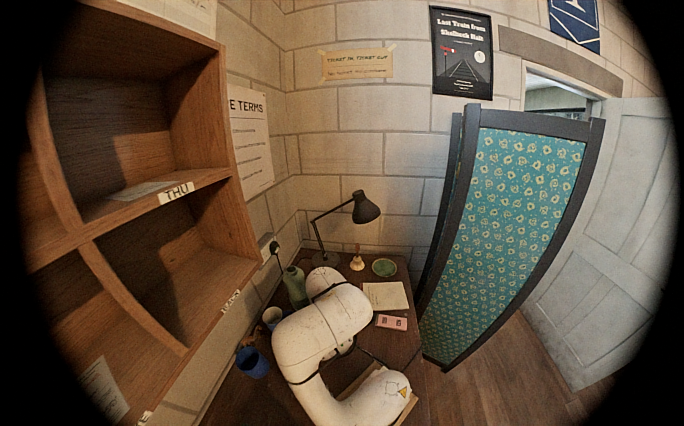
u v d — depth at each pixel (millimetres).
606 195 443
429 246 933
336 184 879
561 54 391
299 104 754
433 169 769
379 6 526
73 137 77
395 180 822
